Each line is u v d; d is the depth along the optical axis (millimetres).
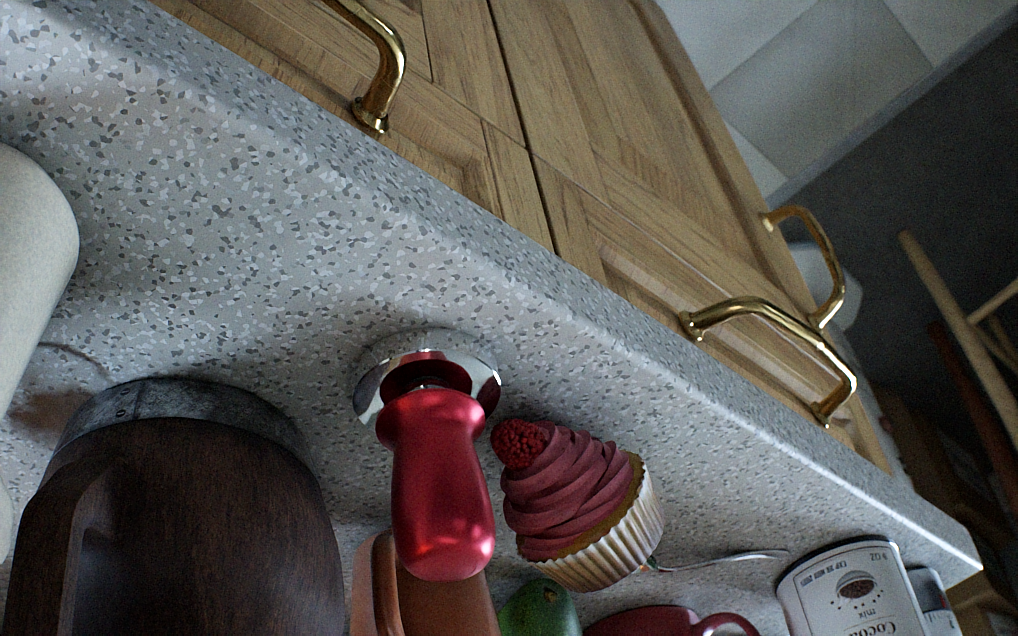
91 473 299
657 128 788
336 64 434
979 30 1386
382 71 403
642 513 392
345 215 320
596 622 584
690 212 728
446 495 329
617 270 553
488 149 499
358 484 436
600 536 381
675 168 753
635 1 1085
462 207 360
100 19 261
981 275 1837
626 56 866
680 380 417
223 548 312
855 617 525
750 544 540
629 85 807
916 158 1575
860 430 714
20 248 255
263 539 323
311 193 311
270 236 321
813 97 1451
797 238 1680
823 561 554
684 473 470
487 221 368
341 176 311
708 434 448
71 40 254
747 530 526
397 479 342
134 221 306
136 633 288
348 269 338
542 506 389
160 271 324
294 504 346
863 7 1335
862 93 1456
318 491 379
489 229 365
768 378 620
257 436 358
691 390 422
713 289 638
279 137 296
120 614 292
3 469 392
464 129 492
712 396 432
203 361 361
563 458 391
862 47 1389
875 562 546
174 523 309
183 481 321
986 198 1673
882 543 559
